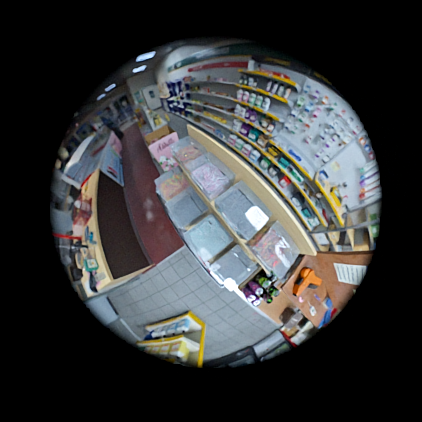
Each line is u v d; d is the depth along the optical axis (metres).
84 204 0.515
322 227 1.200
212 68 0.845
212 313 0.940
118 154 1.863
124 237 0.970
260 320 0.822
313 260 0.284
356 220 0.515
